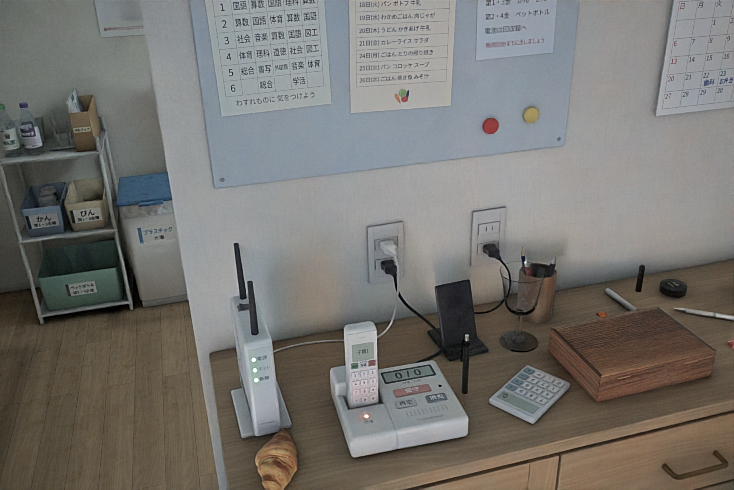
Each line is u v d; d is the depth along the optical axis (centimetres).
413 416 112.0
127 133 335.7
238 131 120.9
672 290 151.6
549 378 125.0
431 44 124.0
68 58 314.8
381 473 107.0
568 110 138.3
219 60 115.0
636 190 151.4
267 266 134.1
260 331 108.9
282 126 122.7
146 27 110.5
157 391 274.4
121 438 250.2
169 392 273.6
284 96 120.5
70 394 274.2
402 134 129.8
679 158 151.0
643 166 149.2
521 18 126.7
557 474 116.4
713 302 149.8
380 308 145.6
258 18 113.9
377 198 134.6
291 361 134.4
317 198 131.1
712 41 139.6
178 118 117.8
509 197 143.0
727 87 145.4
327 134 125.7
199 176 123.0
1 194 331.3
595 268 157.4
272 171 125.7
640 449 118.8
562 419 117.1
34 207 326.0
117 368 289.1
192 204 124.8
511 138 136.6
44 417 261.9
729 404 120.5
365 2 117.7
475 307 150.6
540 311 142.9
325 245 135.7
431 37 123.4
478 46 126.6
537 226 148.0
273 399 111.5
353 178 131.4
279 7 114.1
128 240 316.4
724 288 155.1
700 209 158.8
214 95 117.2
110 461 239.7
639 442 118.0
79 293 322.7
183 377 282.2
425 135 131.2
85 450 245.0
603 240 154.7
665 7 134.8
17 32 304.8
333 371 120.2
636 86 140.4
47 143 310.9
